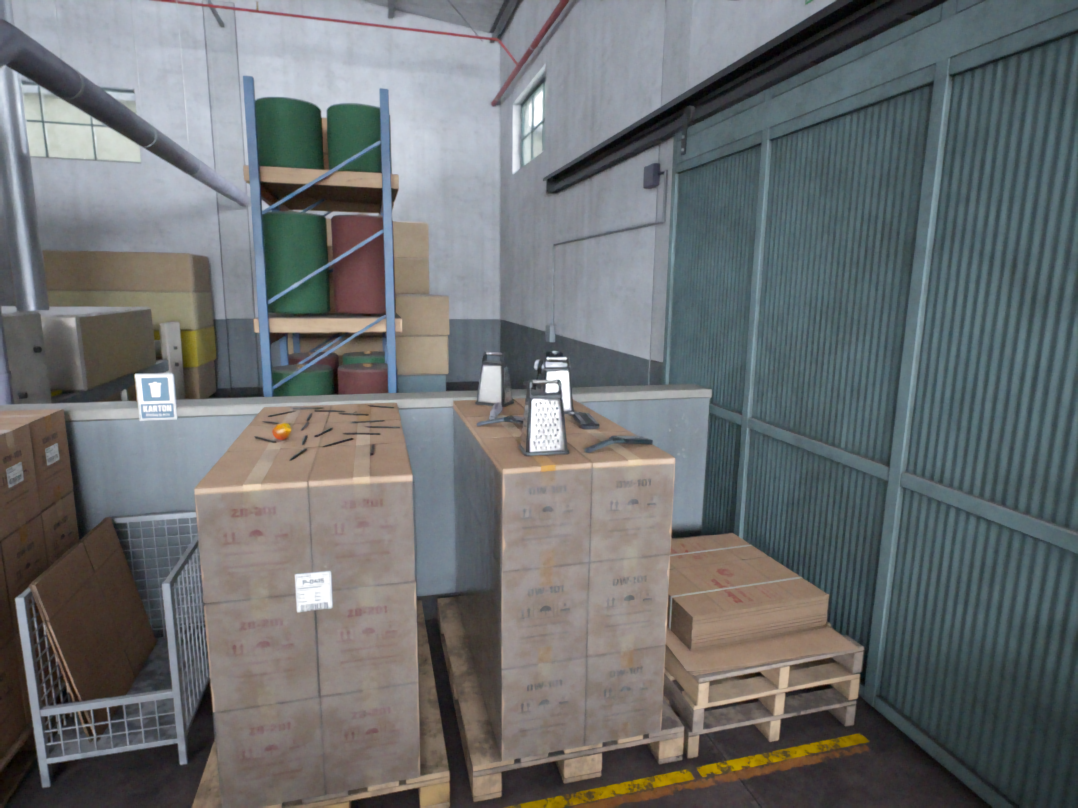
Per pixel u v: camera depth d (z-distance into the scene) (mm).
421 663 2710
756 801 2181
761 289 3350
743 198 3486
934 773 2319
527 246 8629
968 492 2220
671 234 4267
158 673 2670
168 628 2216
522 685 2125
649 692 2270
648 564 2174
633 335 5242
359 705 1983
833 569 2893
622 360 5490
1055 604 1943
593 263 6117
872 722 2588
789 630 2597
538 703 2154
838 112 2730
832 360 2853
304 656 1909
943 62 2228
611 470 2075
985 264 2128
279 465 1972
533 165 8179
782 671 2420
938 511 2337
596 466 2058
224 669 1853
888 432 2555
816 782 2269
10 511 2235
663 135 4391
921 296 2351
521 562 2046
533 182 8207
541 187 7841
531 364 8630
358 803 2150
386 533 1911
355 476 1868
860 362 2691
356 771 2020
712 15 3904
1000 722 2130
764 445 3367
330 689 1951
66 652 2210
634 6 5008
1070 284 1873
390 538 1917
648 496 2128
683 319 4192
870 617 2684
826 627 2647
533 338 8476
